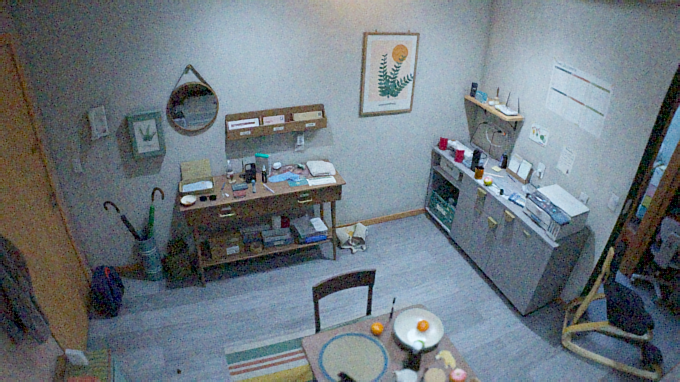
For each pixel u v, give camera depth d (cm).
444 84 339.8
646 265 323.1
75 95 229.2
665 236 273.6
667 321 270.1
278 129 296.9
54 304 203.2
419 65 320.8
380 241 370.7
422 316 193.1
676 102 191.6
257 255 314.3
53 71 213.6
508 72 317.5
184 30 239.8
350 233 374.6
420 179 387.4
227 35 253.3
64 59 213.3
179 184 292.6
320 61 288.9
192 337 264.6
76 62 218.2
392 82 318.9
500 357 255.8
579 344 258.4
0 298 135.9
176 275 312.7
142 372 232.0
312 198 301.6
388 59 306.5
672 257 275.0
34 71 207.5
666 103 188.9
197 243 286.2
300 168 319.4
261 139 304.6
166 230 312.8
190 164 290.9
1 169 162.9
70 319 223.9
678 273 297.2
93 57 222.1
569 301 286.2
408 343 181.0
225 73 267.2
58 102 225.6
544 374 238.6
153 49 237.9
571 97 257.4
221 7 241.2
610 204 237.8
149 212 285.9
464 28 316.5
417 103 340.1
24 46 197.3
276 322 283.6
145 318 274.2
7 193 166.6
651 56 186.5
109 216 285.6
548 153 292.4
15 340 146.1
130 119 249.4
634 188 223.9
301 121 300.7
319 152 329.9
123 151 265.4
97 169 263.0
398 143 355.0
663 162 388.0
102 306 263.3
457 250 361.5
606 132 232.5
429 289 317.7
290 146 317.1
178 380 231.4
